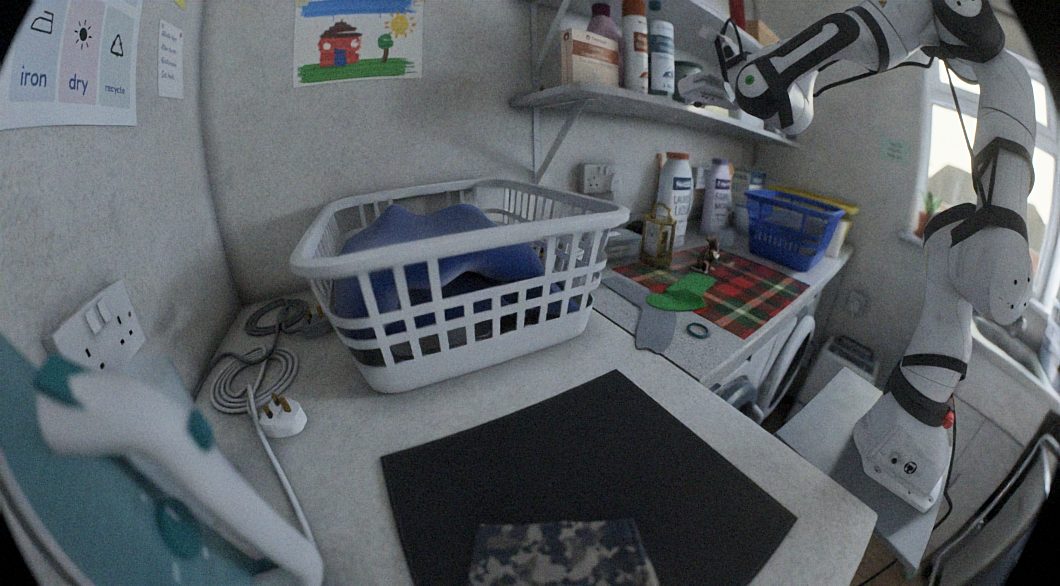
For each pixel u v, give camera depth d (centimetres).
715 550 18.4
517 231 32.5
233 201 52.7
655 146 102.6
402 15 54.5
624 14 53.9
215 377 37.4
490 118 74.4
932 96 45.7
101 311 14.6
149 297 26.5
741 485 23.5
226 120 45.5
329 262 25.4
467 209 58.6
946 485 13.4
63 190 9.1
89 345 12.2
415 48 59.3
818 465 30.0
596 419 33.9
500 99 73.5
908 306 75.3
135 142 21.8
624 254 80.9
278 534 12.0
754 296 59.5
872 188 83.8
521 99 69.0
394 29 55.3
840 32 21.5
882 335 88.7
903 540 13.3
